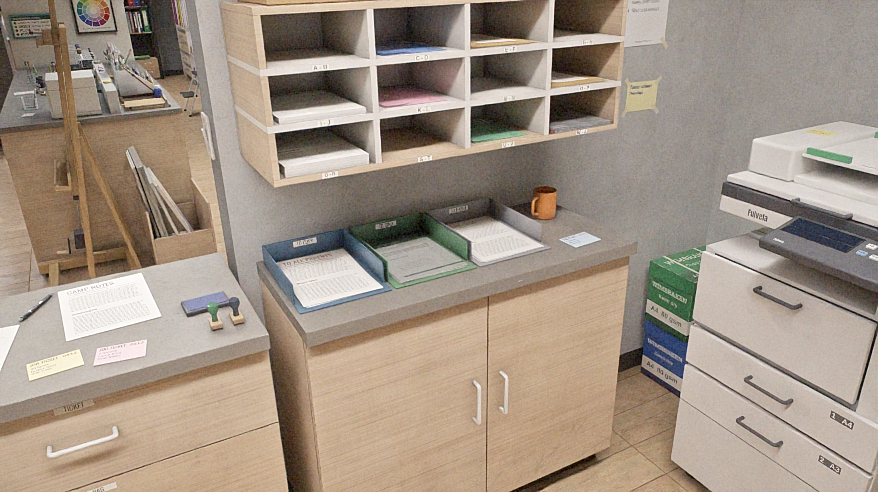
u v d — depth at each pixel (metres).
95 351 1.473
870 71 2.146
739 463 2.021
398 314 1.636
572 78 1.906
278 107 1.575
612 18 1.857
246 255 1.880
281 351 1.839
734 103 2.618
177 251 3.737
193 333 1.536
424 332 1.728
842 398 1.675
